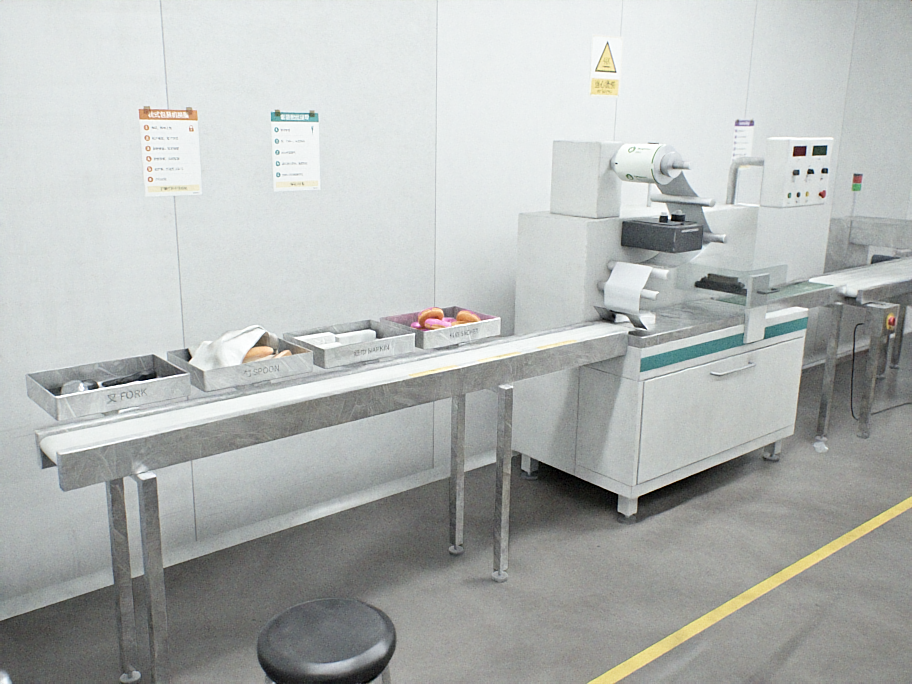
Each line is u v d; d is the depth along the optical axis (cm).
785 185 404.5
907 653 290.2
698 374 381.5
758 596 322.4
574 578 332.4
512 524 375.6
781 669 280.0
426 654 284.0
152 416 249.3
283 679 195.7
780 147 402.6
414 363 307.2
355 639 205.0
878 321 464.5
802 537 368.9
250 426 250.9
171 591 319.5
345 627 209.7
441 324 324.2
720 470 438.0
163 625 241.4
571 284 376.0
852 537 369.9
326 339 315.0
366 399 276.0
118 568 257.3
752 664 282.2
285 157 339.0
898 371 619.7
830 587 329.8
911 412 531.9
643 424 362.5
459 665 278.6
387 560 343.5
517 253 398.7
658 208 423.1
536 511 388.5
